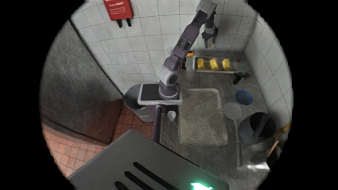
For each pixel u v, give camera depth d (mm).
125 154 75
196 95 719
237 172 476
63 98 805
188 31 437
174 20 777
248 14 652
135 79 1412
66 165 1363
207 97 703
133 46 1001
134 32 882
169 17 761
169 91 573
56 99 742
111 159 69
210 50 962
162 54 1053
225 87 732
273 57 554
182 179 67
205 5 394
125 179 61
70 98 873
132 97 1434
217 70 817
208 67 841
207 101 688
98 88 1227
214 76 791
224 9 664
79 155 1439
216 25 770
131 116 1693
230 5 632
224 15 699
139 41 952
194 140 576
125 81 1467
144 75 1332
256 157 448
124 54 1087
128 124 1629
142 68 1235
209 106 669
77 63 923
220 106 654
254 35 725
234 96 690
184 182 66
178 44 460
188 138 585
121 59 1146
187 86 768
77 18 762
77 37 883
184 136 592
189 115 652
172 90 573
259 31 656
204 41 809
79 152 1462
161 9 717
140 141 87
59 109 769
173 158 80
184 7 692
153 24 815
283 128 448
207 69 831
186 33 440
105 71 1326
